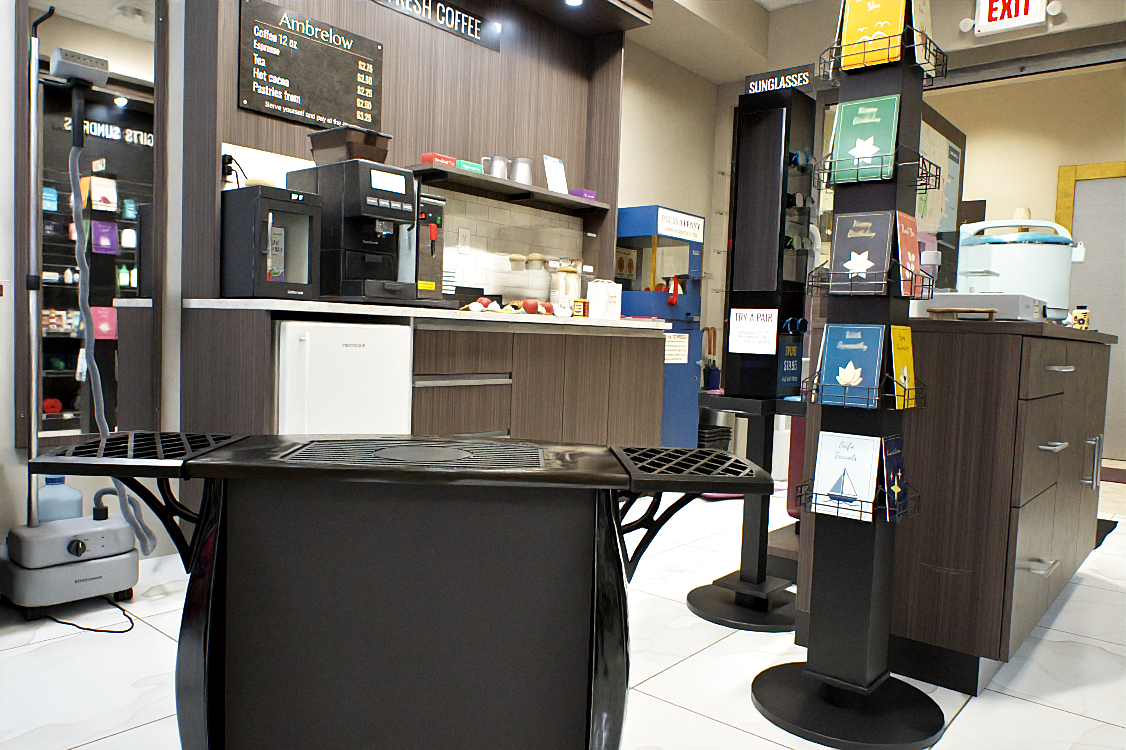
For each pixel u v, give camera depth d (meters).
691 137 5.258
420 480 1.118
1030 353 1.839
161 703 1.740
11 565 2.176
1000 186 6.785
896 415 1.781
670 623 2.348
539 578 1.178
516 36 3.946
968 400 1.923
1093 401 2.716
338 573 1.162
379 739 1.180
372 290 2.712
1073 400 2.376
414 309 2.821
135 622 2.194
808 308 5.103
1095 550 3.396
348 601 1.166
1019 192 6.694
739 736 1.694
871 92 1.713
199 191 2.698
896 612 2.042
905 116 1.697
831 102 4.988
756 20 4.776
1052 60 4.214
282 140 3.038
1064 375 2.221
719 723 1.749
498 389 3.210
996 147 6.797
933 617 1.984
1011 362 1.862
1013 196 6.724
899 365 1.728
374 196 2.728
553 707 1.191
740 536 3.414
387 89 3.386
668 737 1.679
